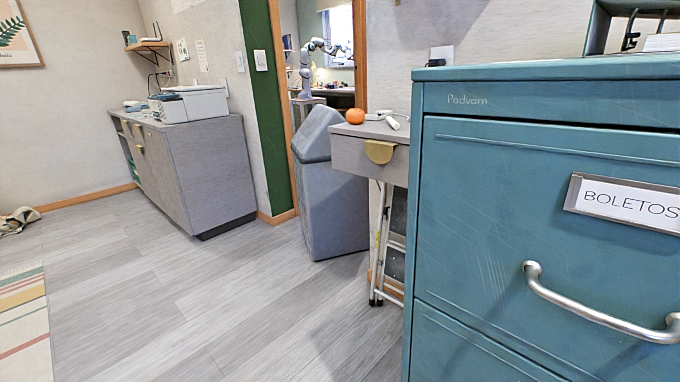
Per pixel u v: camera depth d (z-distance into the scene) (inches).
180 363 45.17
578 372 13.62
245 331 50.12
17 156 93.54
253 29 66.77
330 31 190.71
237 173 79.38
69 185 104.06
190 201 72.20
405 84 41.30
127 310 56.11
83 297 60.14
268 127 75.31
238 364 44.51
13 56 87.92
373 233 55.31
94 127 105.26
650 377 11.71
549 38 28.87
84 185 107.01
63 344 49.58
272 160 78.47
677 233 9.83
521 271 14.05
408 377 22.86
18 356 47.66
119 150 112.00
